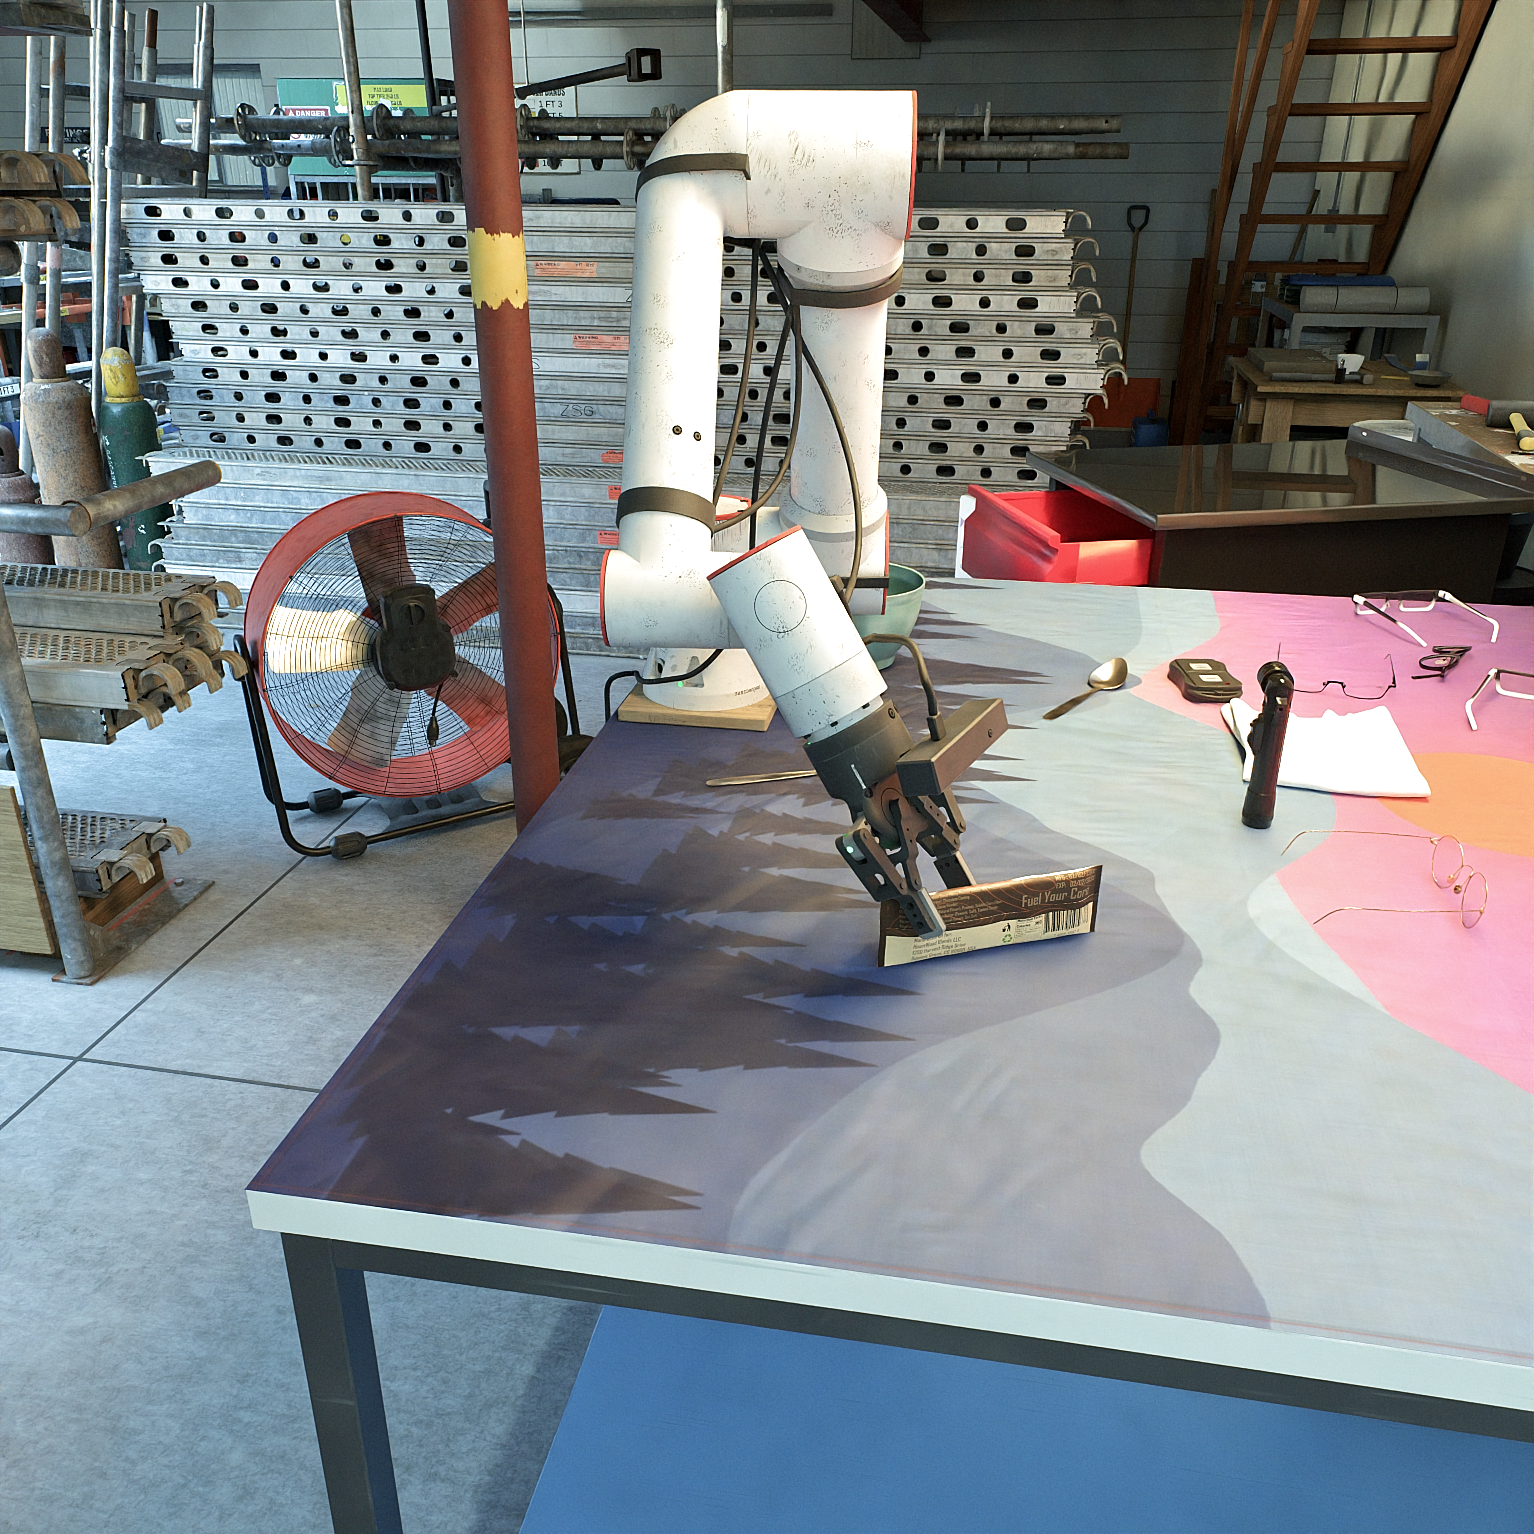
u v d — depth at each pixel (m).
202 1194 1.950
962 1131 0.831
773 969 1.000
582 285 4.006
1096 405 8.109
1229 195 6.414
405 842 2.987
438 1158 0.805
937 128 4.057
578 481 3.952
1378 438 2.615
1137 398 8.069
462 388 4.212
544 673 2.375
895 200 1.104
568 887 1.115
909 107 1.087
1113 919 1.072
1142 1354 0.724
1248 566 2.196
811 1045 0.912
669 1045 0.911
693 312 1.085
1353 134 6.826
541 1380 1.651
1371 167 5.512
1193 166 7.795
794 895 1.104
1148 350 8.241
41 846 2.345
